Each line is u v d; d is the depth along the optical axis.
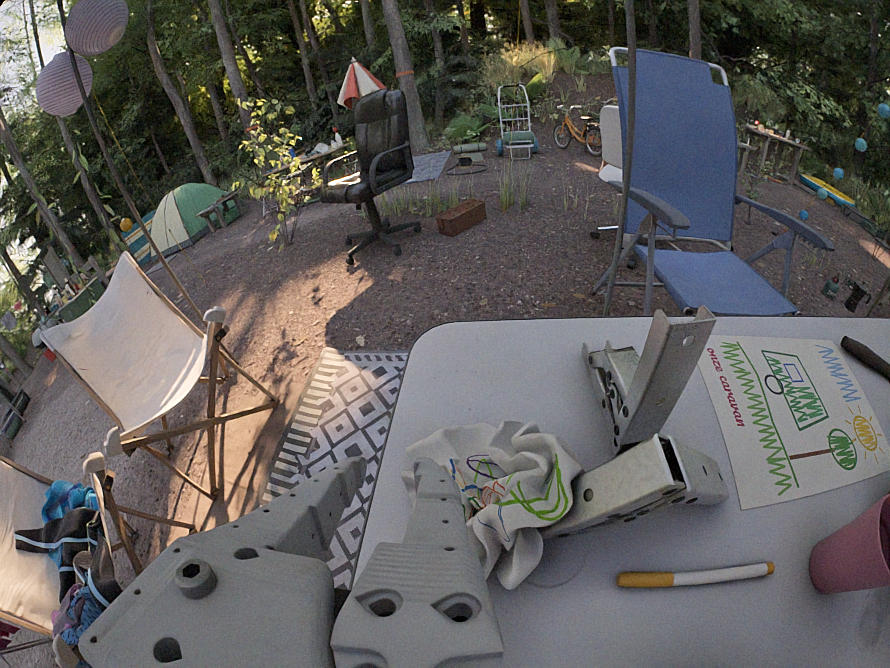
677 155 0.815
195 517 0.868
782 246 0.601
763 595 0.104
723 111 0.657
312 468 0.993
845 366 0.192
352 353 1.393
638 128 0.796
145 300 0.939
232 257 2.916
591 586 0.160
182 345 1.038
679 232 0.931
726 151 0.722
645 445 0.134
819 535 0.107
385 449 0.270
